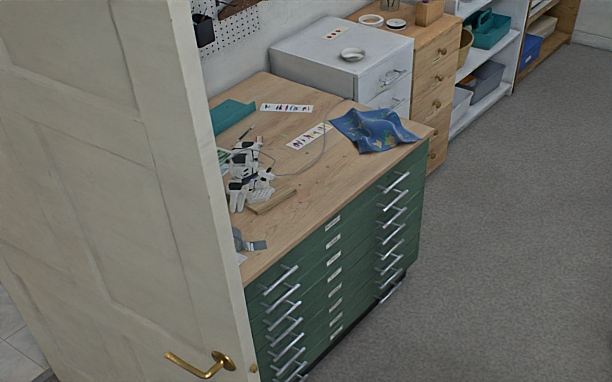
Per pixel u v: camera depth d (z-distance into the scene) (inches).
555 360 102.74
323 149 89.81
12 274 80.05
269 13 102.69
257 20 99.79
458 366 102.26
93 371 87.83
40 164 56.05
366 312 109.66
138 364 76.61
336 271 89.64
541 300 112.01
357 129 93.42
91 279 66.51
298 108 98.02
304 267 82.10
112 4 37.38
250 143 80.19
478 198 132.56
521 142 146.81
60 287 73.31
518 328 107.61
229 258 49.70
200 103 40.04
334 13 115.75
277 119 95.95
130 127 44.52
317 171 86.41
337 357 104.00
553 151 144.03
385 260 101.74
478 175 138.18
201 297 55.05
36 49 45.07
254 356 59.67
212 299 54.14
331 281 89.94
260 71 106.70
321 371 102.07
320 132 93.13
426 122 124.70
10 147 58.00
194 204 46.23
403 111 115.31
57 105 48.09
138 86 41.00
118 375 83.62
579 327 107.51
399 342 105.96
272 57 106.80
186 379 69.96
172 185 46.25
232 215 80.15
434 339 106.27
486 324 108.36
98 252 61.41
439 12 116.47
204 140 41.76
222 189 45.41
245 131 93.77
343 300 95.90
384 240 94.36
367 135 92.19
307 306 87.54
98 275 65.53
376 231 94.36
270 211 80.56
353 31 109.47
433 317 109.70
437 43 114.12
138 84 40.87
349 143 91.04
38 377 102.15
